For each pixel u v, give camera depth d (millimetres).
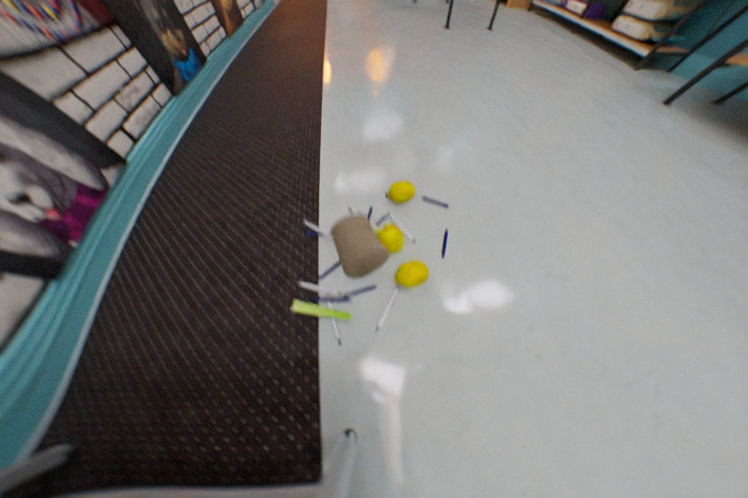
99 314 509
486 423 392
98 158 554
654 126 909
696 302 477
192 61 976
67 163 473
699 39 1185
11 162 378
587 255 562
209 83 1125
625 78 1206
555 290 517
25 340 377
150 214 678
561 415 387
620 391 396
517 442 372
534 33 1610
